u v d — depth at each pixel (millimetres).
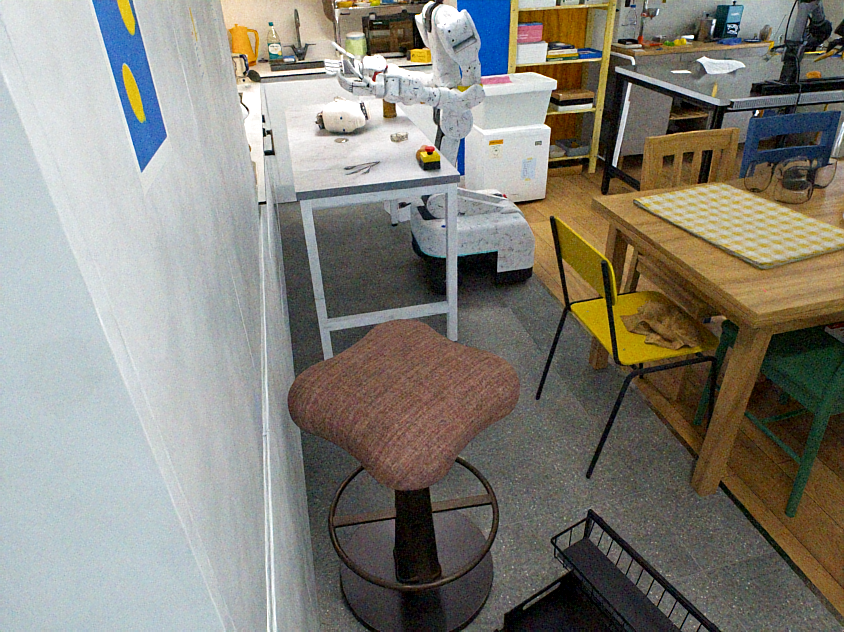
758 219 1884
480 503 1554
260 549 660
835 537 1726
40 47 257
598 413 2224
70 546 348
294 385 1286
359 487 1952
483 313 2866
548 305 2911
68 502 331
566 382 2390
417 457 1090
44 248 255
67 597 369
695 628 1510
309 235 2206
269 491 860
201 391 482
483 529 1794
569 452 2057
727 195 2061
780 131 2305
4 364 278
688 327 1869
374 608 1554
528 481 1951
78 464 319
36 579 355
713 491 1872
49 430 303
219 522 468
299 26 3979
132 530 354
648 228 1874
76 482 325
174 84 592
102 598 378
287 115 3135
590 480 1945
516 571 1668
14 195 241
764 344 1556
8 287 260
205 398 494
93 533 347
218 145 900
